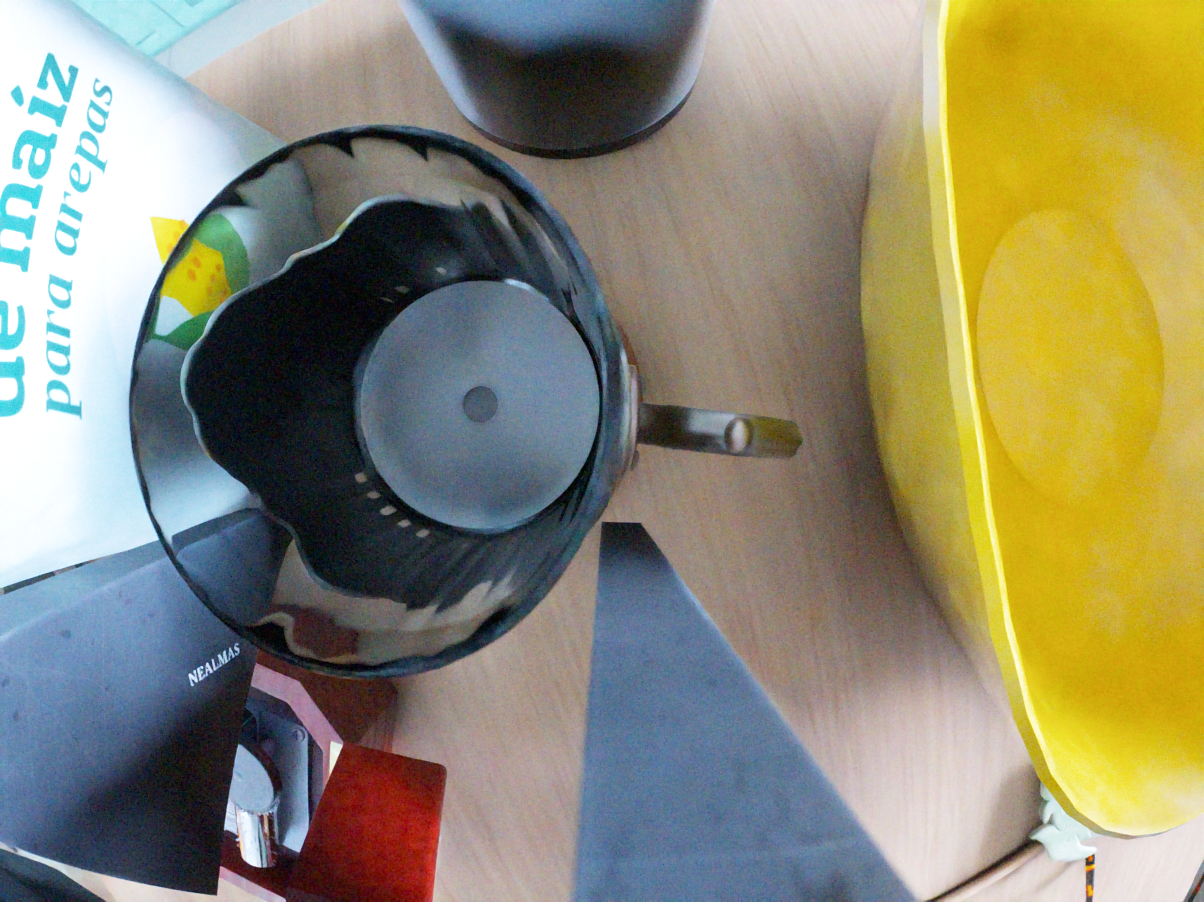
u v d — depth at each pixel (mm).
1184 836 178
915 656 169
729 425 76
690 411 91
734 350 164
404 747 174
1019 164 143
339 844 82
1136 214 143
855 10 154
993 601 66
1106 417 157
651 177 161
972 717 171
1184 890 183
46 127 50
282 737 147
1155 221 141
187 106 92
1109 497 158
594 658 51
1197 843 179
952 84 124
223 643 82
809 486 166
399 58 158
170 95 85
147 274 86
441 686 172
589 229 162
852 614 169
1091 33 106
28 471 59
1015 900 178
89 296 71
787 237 161
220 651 81
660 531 168
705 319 163
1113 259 152
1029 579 146
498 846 177
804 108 158
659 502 167
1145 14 85
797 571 168
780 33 156
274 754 147
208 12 918
